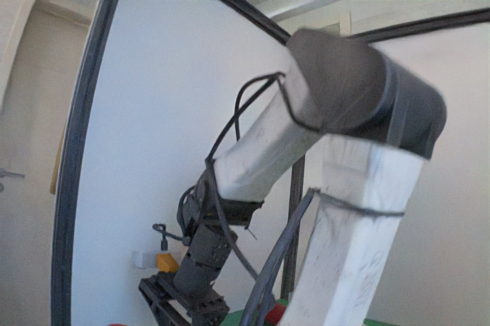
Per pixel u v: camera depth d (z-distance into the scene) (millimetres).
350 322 205
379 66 172
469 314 559
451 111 673
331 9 1535
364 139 191
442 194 662
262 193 366
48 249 1460
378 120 179
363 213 188
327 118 206
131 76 553
